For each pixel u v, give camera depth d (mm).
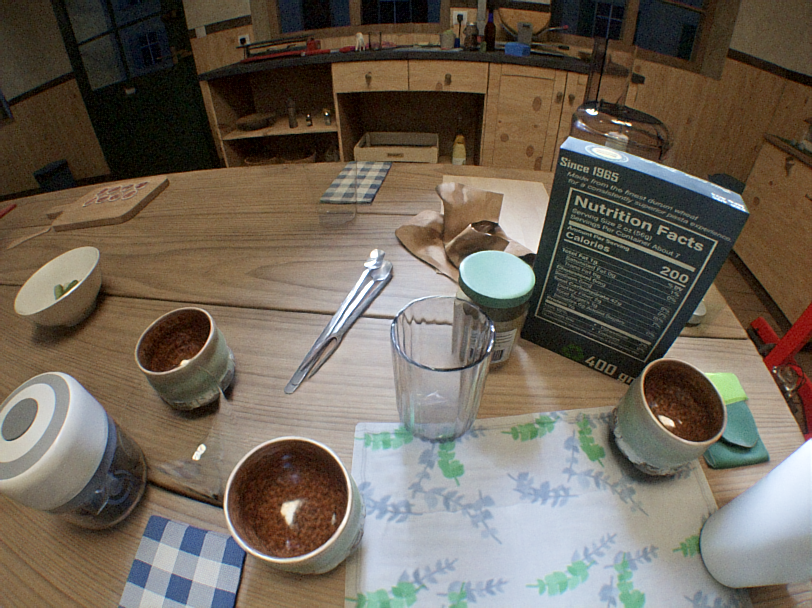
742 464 217
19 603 139
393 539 213
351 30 2063
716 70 1647
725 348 316
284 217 533
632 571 179
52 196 765
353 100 2031
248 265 444
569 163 220
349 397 300
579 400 288
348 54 1531
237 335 354
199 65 2044
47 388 167
